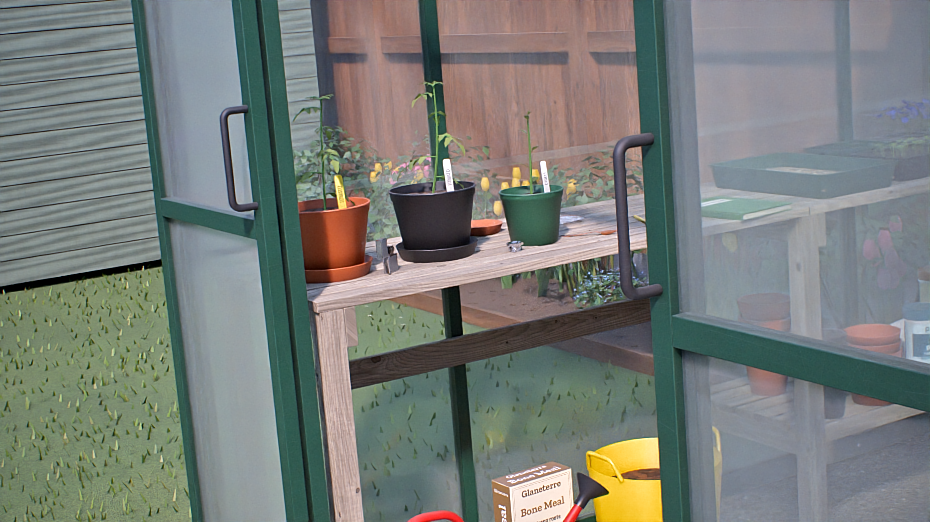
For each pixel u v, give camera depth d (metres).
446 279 2.792
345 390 2.707
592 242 3.039
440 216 2.929
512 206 3.032
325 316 2.668
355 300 2.697
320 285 2.810
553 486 3.450
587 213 3.414
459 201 2.938
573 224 3.270
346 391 2.708
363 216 2.847
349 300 2.690
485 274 2.837
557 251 2.964
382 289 2.726
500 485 3.407
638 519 3.363
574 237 3.107
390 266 2.870
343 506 2.733
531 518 3.423
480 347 3.419
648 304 3.663
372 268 2.940
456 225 2.950
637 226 3.180
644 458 3.634
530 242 3.042
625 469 3.626
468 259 2.962
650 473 3.592
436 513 2.989
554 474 3.447
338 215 2.798
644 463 3.635
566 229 3.213
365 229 2.868
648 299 3.661
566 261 2.933
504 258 2.935
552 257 2.914
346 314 2.690
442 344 3.364
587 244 3.015
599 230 3.168
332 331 2.679
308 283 2.853
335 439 2.708
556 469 3.470
